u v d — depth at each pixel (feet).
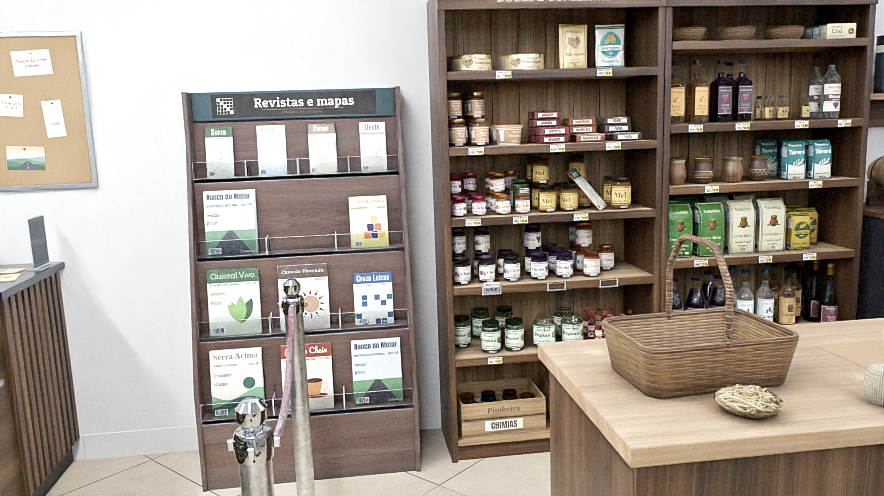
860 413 4.625
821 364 5.536
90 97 10.063
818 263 11.297
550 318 10.528
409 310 10.000
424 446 10.923
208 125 10.172
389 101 10.455
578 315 10.573
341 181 10.255
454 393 10.184
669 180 10.361
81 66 9.931
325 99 10.328
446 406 10.654
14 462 8.846
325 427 9.886
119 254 10.456
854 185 10.482
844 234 10.868
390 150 10.570
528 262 10.554
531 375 11.514
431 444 10.983
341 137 10.445
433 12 9.698
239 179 10.077
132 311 10.611
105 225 10.365
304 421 8.246
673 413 4.720
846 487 4.569
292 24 10.267
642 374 4.986
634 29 10.528
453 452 10.326
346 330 10.026
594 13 10.720
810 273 11.724
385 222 10.321
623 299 11.534
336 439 9.935
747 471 4.453
